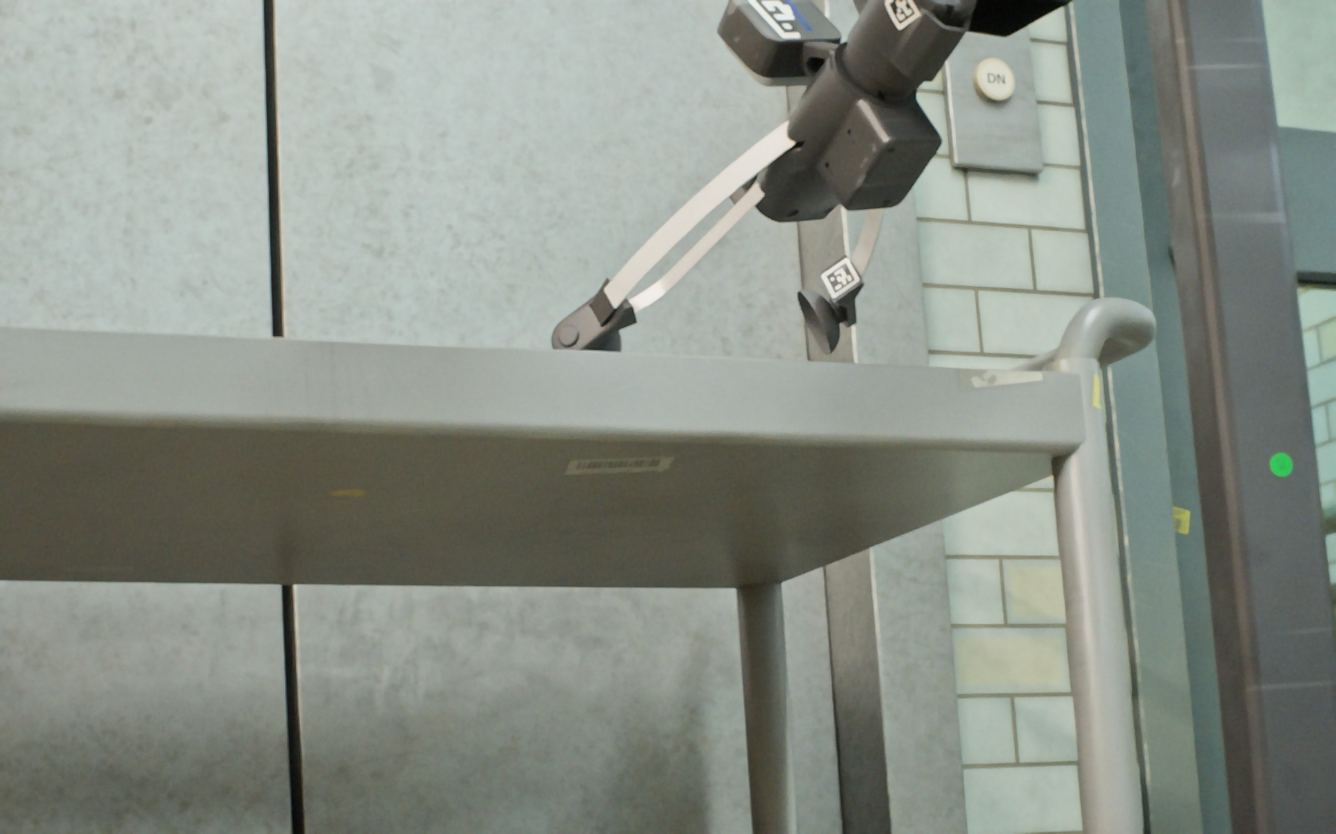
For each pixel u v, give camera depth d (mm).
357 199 1869
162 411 1251
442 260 1886
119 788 1714
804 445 1390
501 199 1914
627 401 1349
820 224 1977
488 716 1827
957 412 1426
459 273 1889
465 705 1822
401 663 1810
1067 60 2072
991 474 1495
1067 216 2041
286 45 1872
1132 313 1498
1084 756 1427
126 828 1711
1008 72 2029
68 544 1516
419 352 1310
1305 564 1000
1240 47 1041
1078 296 2029
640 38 1988
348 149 1875
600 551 1644
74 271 1776
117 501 1411
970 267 1995
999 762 1916
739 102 2010
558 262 1921
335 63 1884
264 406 1272
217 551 1564
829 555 1712
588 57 1967
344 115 1879
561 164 1939
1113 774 1418
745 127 2007
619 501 1498
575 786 1842
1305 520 1003
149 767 1725
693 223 1443
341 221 1861
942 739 1887
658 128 1977
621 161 1959
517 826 1819
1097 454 1455
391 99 1896
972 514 1950
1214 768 2025
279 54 1869
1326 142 2201
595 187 1946
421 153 1896
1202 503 1032
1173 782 1960
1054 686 1948
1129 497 1997
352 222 1864
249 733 1757
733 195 1468
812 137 1419
